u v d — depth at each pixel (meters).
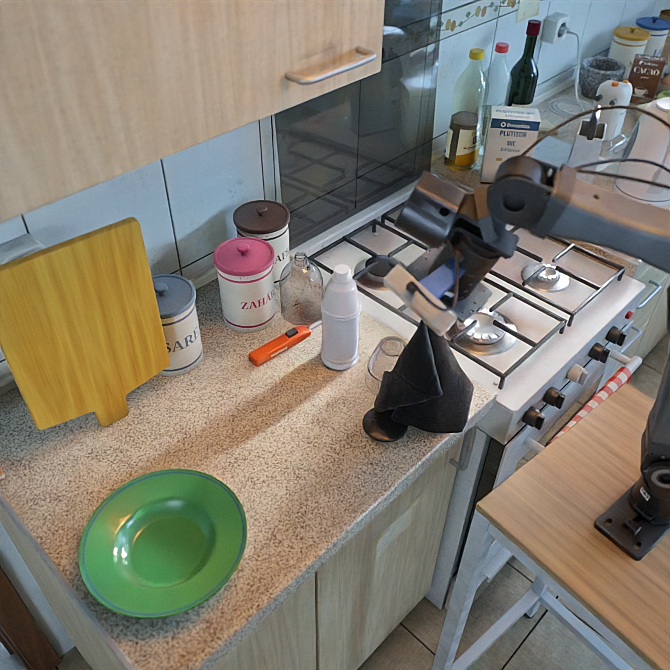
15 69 0.594
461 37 1.593
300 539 0.932
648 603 0.880
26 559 1.269
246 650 0.998
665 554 0.932
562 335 1.291
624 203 0.719
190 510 0.944
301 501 0.977
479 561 1.070
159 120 0.727
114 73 0.663
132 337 1.008
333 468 1.021
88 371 0.988
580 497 0.999
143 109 0.706
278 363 1.186
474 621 1.717
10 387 1.126
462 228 0.773
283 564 0.904
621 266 1.401
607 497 1.000
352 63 0.850
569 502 0.993
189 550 0.909
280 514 0.961
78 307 0.917
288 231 1.306
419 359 0.970
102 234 0.881
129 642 0.825
